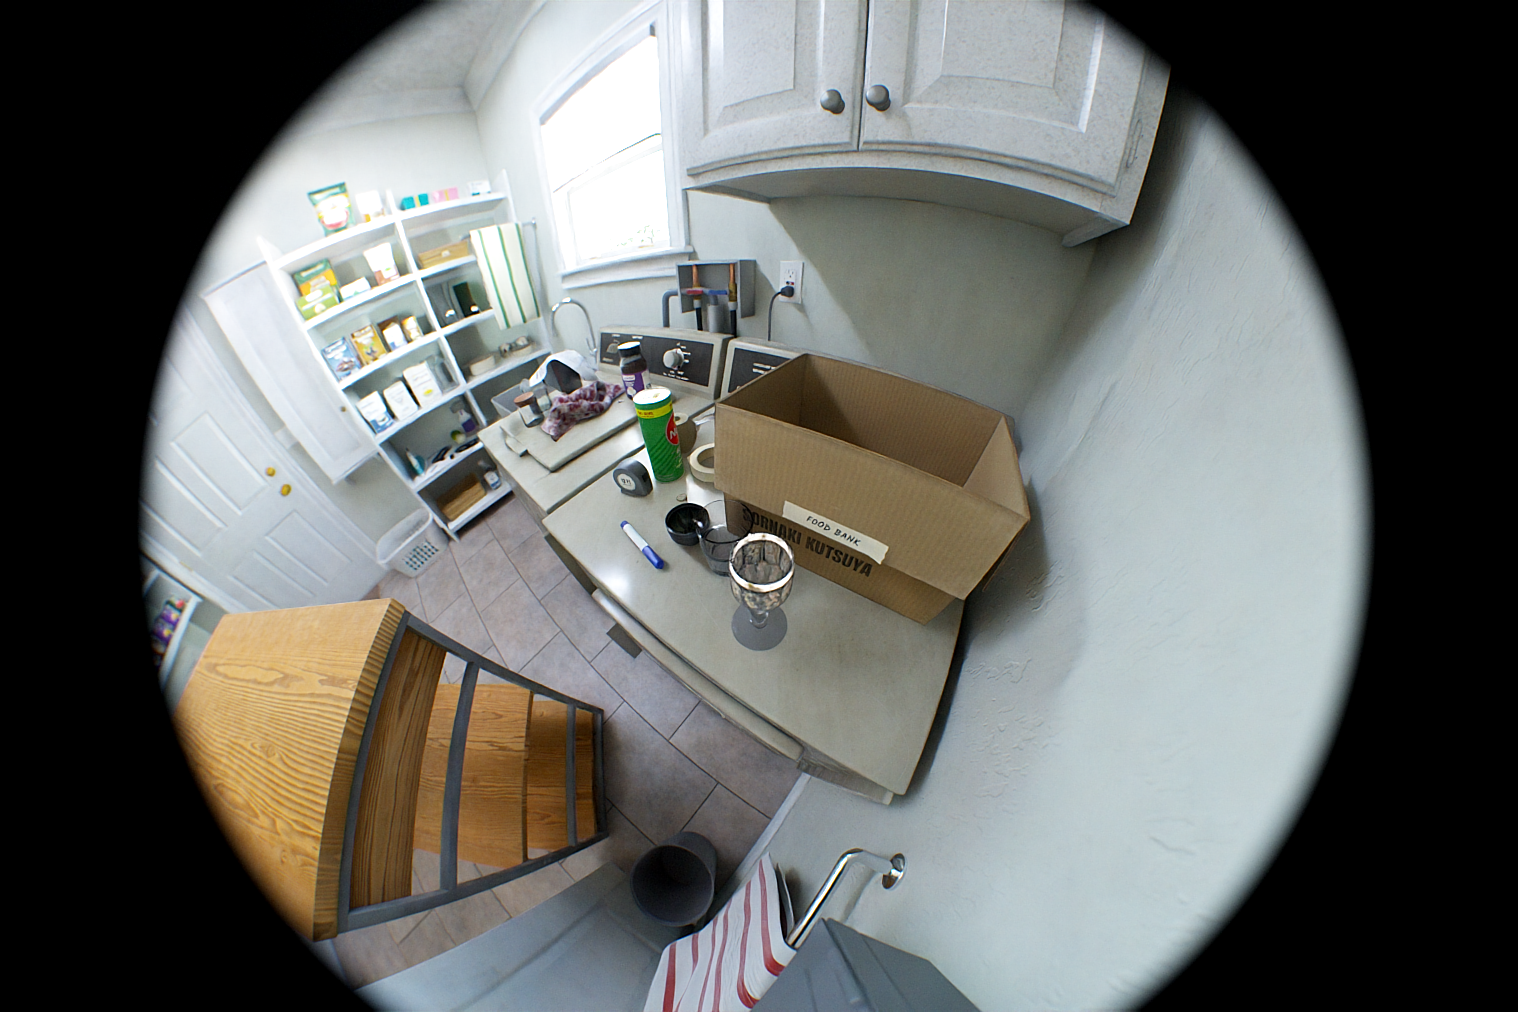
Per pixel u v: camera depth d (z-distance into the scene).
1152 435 0.147
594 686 1.091
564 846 0.523
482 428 1.640
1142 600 0.123
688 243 0.735
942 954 0.079
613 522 0.513
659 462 0.545
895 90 0.151
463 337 1.320
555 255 1.031
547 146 0.624
